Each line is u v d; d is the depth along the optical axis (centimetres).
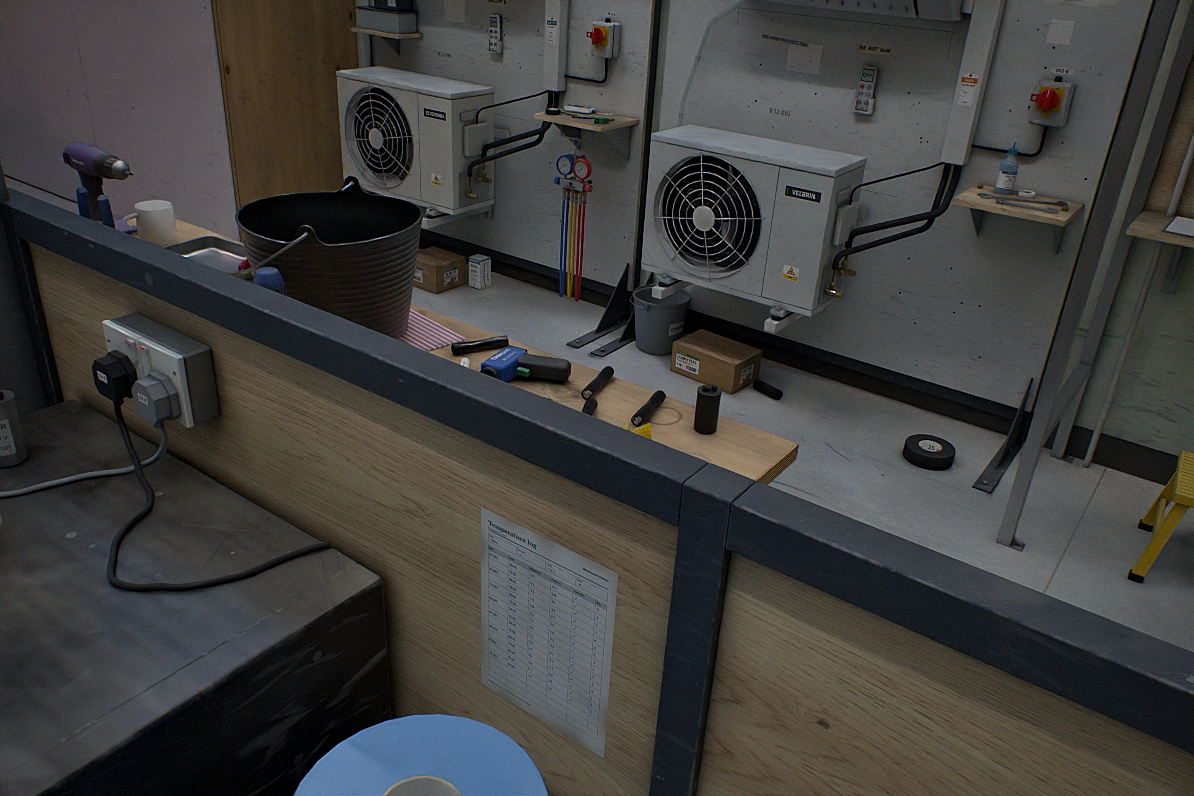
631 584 77.2
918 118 326.0
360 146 454.4
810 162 318.3
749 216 361.8
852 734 68.9
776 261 334.7
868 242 351.6
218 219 465.5
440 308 434.2
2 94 551.9
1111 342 321.0
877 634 64.6
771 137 360.0
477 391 80.0
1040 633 56.4
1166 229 278.6
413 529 92.6
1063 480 326.3
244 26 429.1
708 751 78.6
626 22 379.6
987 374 342.3
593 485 74.3
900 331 356.2
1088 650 55.0
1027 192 310.0
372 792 70.5
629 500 72.6
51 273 120.2
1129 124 232.6
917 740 65.7
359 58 485.0
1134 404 323.4
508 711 93.7
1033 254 319.1
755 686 73.0
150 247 107.4
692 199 356.8
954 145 316.2
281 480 104.3
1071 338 257.6
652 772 82.1
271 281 99.5
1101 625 57.0
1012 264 324.2
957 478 323.6
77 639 86.5
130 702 80.2
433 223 426.3
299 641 89.6
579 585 80.9
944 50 313.7
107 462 113.2
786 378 387.5
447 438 84.7
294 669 90.3
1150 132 293.9
